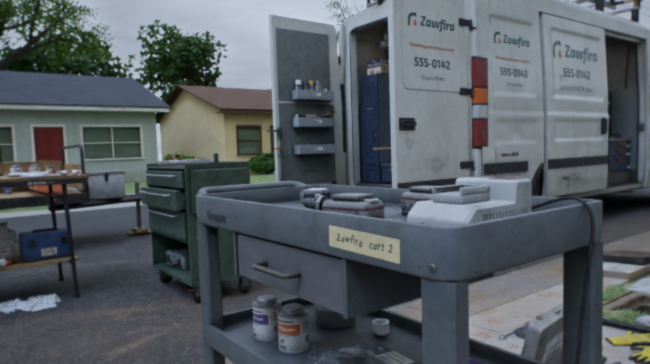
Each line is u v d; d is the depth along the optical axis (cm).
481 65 443.2
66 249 358.6
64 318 304.3
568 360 94.5
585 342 91.6
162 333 272.9
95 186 563.0
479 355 114.5
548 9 515.8
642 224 572.4
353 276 84.9
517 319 271.9
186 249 379.0
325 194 143.9
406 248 71.4
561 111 529.4
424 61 409.2
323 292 90.3
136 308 319.7
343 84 600.8
